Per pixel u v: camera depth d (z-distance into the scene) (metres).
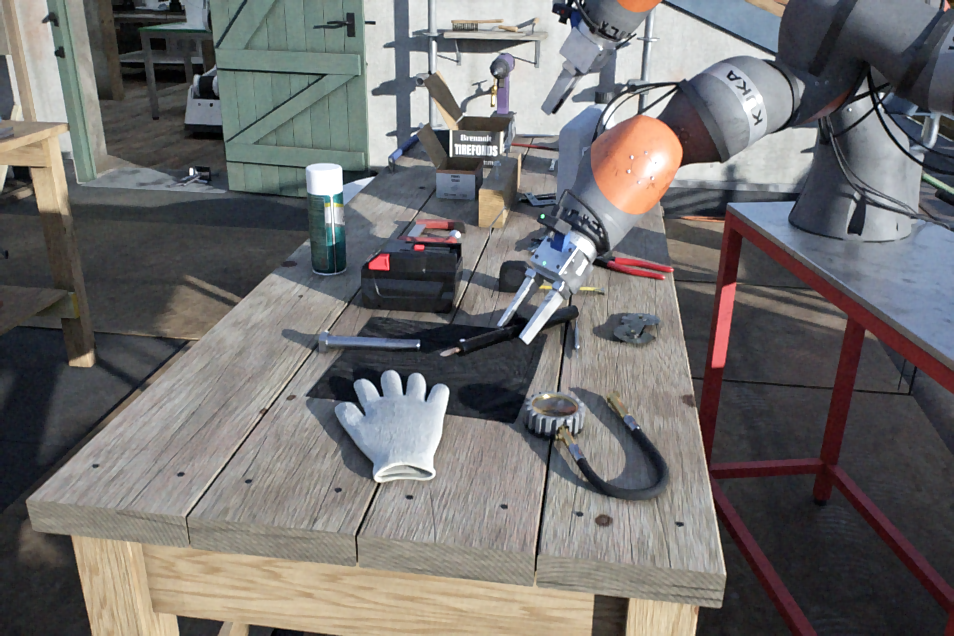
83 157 5.430
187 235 4.467
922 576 1.872
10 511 2.265
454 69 4.860
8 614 1.914
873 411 2.806
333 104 4.878
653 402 1.095
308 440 1.002
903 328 1.327
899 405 2.845
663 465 0.938
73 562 2.079
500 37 4.556
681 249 4.330
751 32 4.525
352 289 1.451
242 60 4.908
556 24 4.681
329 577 0.943
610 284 1.484
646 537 0.841
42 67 5.235
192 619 1.906
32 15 5.116
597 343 1.259
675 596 0.811
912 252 1.654
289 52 4.807
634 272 1.521
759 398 2.880
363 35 4.675
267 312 1.355
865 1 1.234
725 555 2.126
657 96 4.747
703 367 3.094
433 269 1.341
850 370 2.154
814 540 2.183
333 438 1.007
